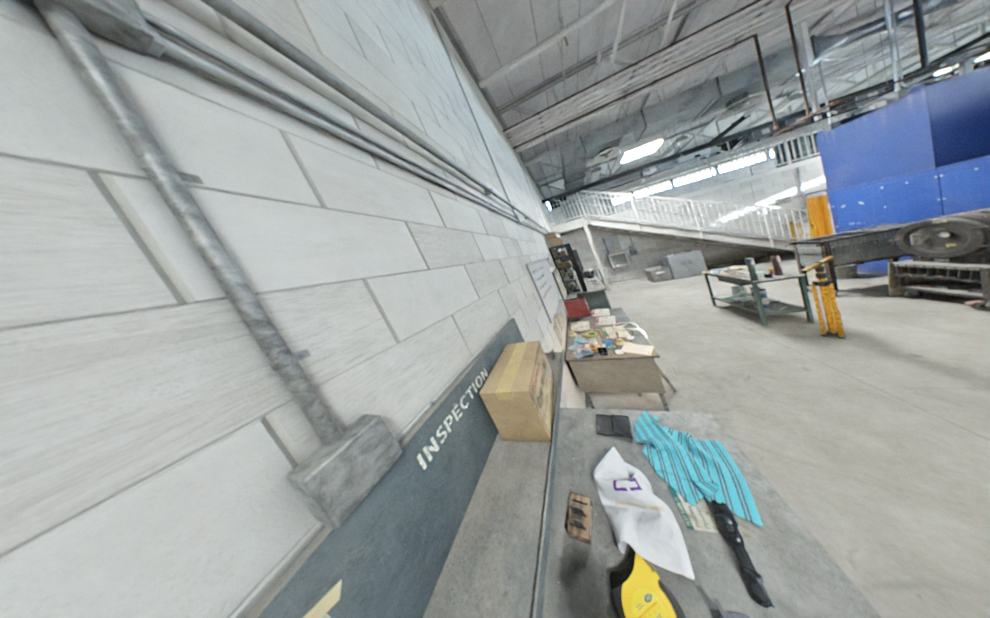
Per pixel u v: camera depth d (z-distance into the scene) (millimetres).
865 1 3608
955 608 675
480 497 432
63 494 152
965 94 2106
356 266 411
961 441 1064
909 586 728
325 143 445
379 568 272
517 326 1006
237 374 240
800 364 1788
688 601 437
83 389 169
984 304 1880
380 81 720
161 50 263
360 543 265
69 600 144
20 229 169
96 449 166
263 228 305
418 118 883
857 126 2709
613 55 2772
